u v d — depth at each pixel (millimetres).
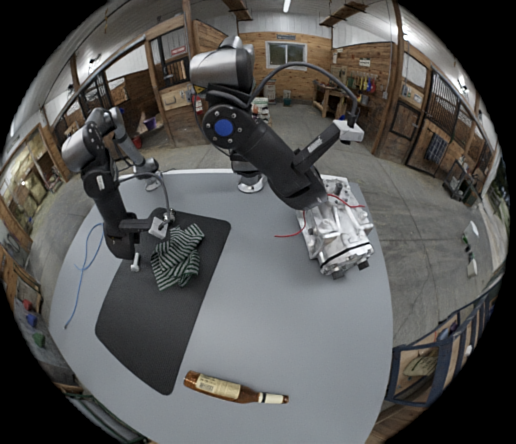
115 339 255
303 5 1238
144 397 155
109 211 239
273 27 2432
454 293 598
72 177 3317
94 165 173
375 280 350
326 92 3020
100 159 176
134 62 2999
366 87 1858
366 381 173
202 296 366
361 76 1893
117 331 274
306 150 216
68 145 111
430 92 771
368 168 2028
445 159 1548
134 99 3262
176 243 436
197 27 1027
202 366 253
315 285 371
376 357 211
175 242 435
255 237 474
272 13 1948
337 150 2350
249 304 354
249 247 454
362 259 320
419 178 1929
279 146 220
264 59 3488
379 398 113
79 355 155
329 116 3734
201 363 258
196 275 402
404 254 1121
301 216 467
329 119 3524
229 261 430
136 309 329
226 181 646
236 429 128
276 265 415
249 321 328
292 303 348
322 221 327
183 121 2293
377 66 1288
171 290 374
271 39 2841
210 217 526
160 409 140
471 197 1116
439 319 544
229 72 126
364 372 194
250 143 204
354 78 2207
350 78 2270
